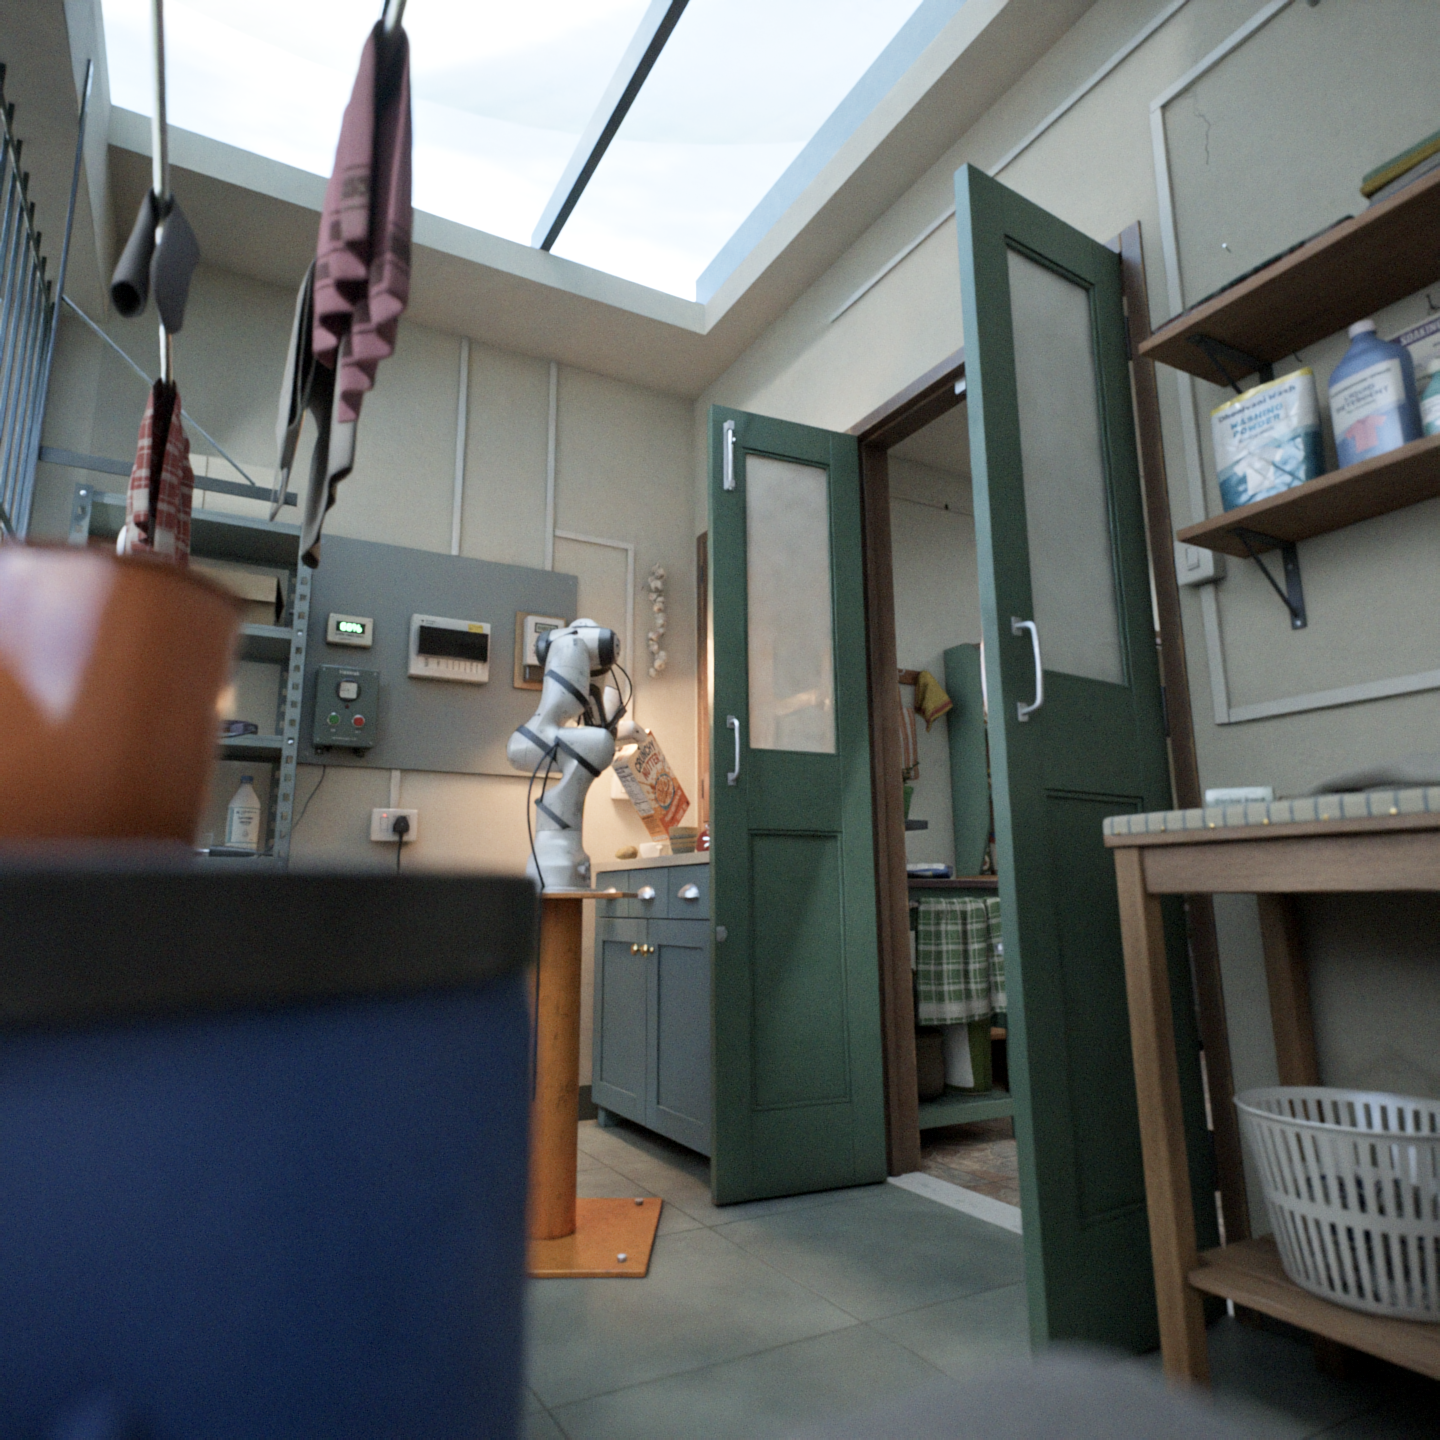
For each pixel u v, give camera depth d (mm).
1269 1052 1619
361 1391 261
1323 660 1599
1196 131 1912
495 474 3378
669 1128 2590
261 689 2884
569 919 2128
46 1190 213
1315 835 1207
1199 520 1807
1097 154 2129
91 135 2295
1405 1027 1448
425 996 301
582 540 3485
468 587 3238
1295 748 1626
